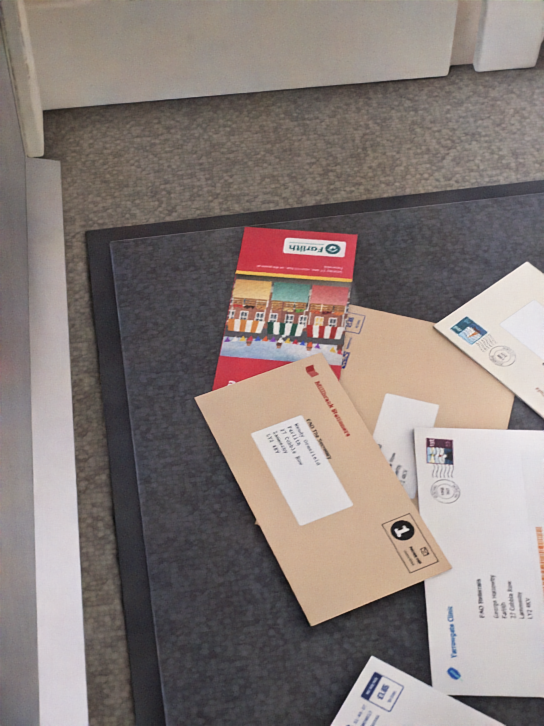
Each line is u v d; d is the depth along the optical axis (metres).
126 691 0.890
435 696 0.872
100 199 1.190
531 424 1.023
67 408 1.040
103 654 0.908
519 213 1.169
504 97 1.279
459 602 0.919
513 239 1.148
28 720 0.788
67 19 1.188
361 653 0.900
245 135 1.244
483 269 1.126
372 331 1.080
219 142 1.238
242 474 0.989
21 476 0.889
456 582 0.929
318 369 1.050
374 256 1.136
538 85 1.291
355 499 0.971
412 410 1.028
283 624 0.914
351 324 1.085
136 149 1.232
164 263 1.130
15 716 0.732
